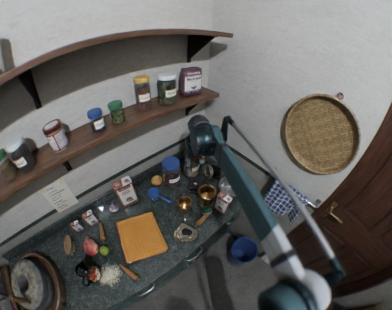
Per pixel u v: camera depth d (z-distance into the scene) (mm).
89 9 340
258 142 919
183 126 1085
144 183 1065
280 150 821
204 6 624
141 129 860
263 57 645
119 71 594
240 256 1448
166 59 711
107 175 854
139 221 850
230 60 791
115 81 609
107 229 801
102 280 582
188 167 823
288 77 605
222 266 1379
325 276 173
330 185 637
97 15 378
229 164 456
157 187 1048
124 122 614
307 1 326
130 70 626
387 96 263
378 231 456
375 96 313
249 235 1405
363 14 174
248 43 658
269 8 469
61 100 480
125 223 831
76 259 631
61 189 662
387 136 358
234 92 884
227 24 671
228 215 917
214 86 973
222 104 997
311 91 550
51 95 437
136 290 576
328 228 802
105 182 867
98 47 468
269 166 367
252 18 559
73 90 497
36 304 282
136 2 433
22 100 350
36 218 590
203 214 897
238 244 1453
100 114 526
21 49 249
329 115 525
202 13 649
